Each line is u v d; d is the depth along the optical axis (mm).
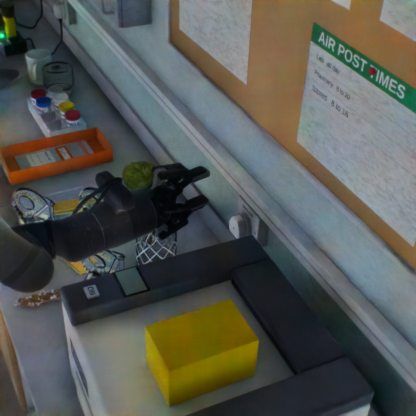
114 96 2025
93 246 999
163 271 1127
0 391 2282
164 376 926
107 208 1017
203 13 1328
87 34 2164
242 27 1200
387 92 889
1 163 1771
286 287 1106
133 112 1906
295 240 1195
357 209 1020
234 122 1358
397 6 832
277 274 1131
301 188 1183
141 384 977
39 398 1195
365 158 969
